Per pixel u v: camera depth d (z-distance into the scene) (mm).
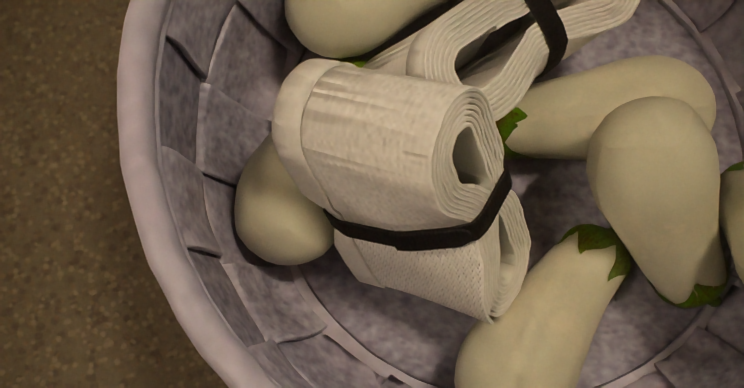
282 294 532
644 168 438
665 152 434
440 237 431
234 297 458
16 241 565
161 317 555
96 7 600
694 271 488
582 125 516
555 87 527
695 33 589
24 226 567
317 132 406
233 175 531
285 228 478
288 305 529
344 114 397
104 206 570
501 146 430
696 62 587
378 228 447
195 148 486
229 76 532
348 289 554
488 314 468
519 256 489
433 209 393
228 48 522
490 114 411
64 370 548
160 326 554
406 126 377
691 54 588
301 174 435
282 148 424
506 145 533
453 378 543
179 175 434
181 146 460
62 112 584
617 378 543
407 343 547
